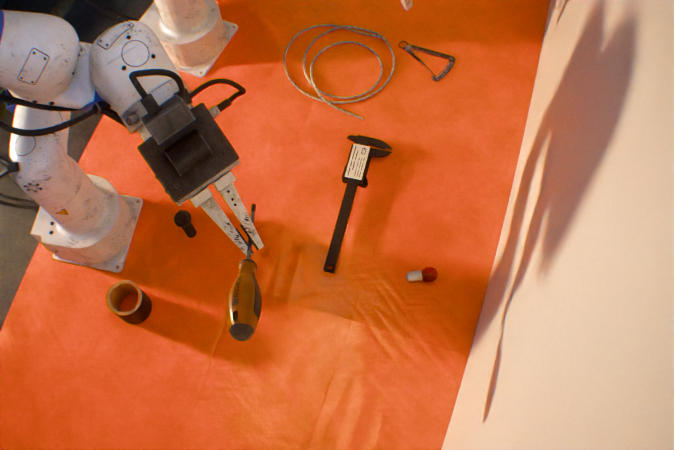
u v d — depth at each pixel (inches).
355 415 35.78
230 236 27.30
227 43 45.77
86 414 36.11
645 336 9.24
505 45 45.04
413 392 36.16
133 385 36.75
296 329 37.78
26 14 22.97
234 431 35.62
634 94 13.90
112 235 37.80
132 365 37.21
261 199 41.00
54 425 35.86
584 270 14.74
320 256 39.44
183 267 39.46
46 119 31.17
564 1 35.28
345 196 40.28
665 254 9.36
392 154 41.90
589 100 19.91
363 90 43.84
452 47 45.05
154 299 38.73
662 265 9.37
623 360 9.95
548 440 13.08
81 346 37.71
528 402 16.49
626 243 11.78
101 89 25.68
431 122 42.72
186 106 22.84
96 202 36.39
